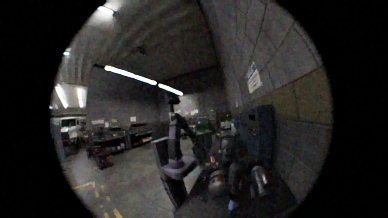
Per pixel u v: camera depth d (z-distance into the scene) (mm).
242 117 974
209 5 587
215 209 231
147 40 2302
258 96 669
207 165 698
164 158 622
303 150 122
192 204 291
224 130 2233
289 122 258
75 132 1939
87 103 1873
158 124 6876
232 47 924
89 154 1678
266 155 433
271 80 380
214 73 5289
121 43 1832
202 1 664
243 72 917
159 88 7148
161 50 3198
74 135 1699
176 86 6442
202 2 710
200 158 1981
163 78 6394
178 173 486
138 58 3277
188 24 1878
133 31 1547
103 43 1225
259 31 235
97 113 2434
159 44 2748
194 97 5892
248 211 147
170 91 6667
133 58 3126
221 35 1145
